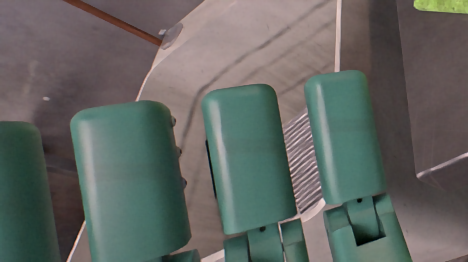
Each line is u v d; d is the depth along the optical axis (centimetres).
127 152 7.0
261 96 8.0
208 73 85.0
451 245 53.5
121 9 83.6
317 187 66.5
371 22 55.1
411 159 48.2
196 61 82.0
